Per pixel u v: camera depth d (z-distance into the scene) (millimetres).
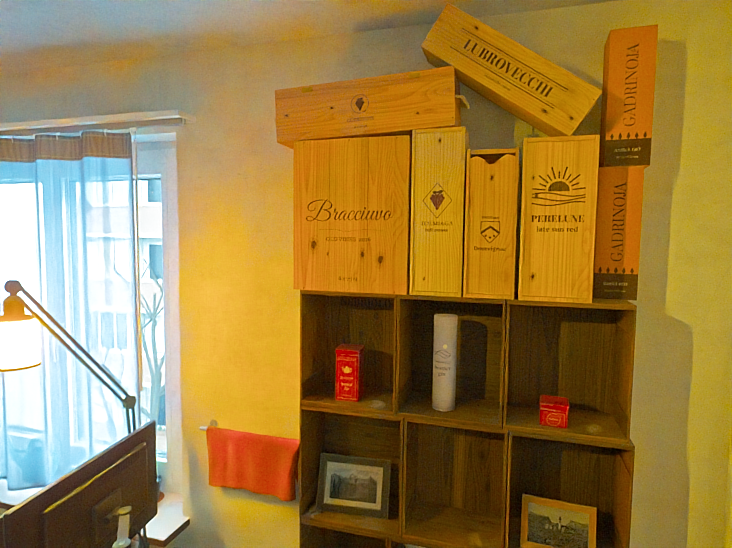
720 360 1216
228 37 1483
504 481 1201
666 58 1206
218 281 1633
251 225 1582
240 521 1674
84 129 1665
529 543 1233
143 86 1668
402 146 1212
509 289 1169
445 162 1191
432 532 1299
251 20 1364
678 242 1226
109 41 1524
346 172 1260
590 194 1097
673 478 1266
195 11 1313
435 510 1404
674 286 1235
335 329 1496
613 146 1161
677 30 1195
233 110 1572
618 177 1161
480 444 1388
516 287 1350
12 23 1401
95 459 1279
